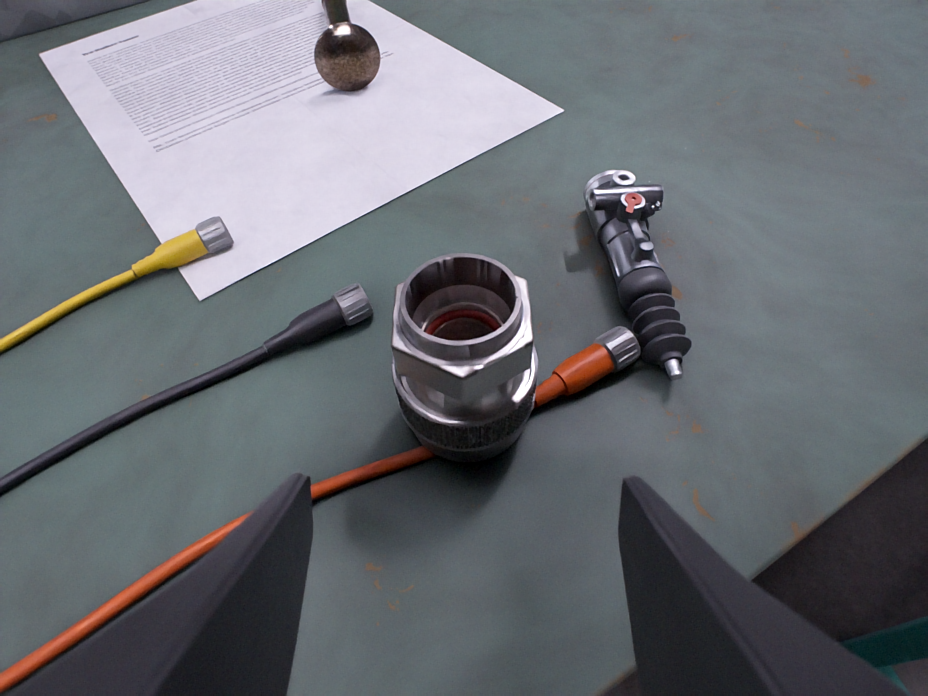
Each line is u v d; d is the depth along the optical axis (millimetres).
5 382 232
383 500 194
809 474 193
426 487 196
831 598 939
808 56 366
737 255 258
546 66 370
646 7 419
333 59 338
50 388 229
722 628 58
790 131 315
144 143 334
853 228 266
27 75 399
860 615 920
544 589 174
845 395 211
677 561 68
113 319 251
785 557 983
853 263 252
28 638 171
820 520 183
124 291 261
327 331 233
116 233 287
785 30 389
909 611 919
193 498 197
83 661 51
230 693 63
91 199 305
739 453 199
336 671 163
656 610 75
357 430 211
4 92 385
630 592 86
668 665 71
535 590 174
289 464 204
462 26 411
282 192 299
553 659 163
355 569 180
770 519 184
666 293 225
